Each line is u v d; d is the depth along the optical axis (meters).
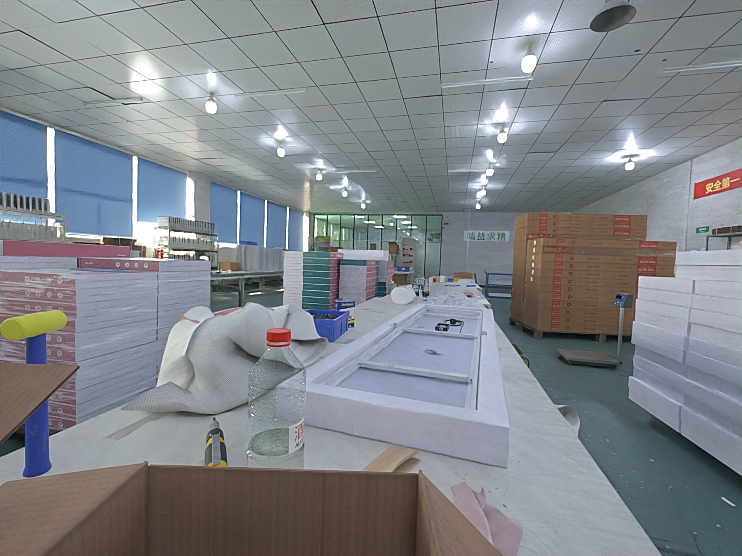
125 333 2.083
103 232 7.845
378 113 5.799
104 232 7.867
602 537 0.519
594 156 7.640
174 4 3.429
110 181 7.950
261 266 9.576
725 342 1.850
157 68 4.629
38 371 0.362
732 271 1.862
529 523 0.542
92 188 7.565
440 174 9.671
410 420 0.745
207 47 4.121
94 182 7.601
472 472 0.670
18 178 6.284
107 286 1.959
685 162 7.812
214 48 4.136
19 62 4.600
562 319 5.172
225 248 12.088
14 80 5.099
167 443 0.734
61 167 6.956
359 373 1.109
